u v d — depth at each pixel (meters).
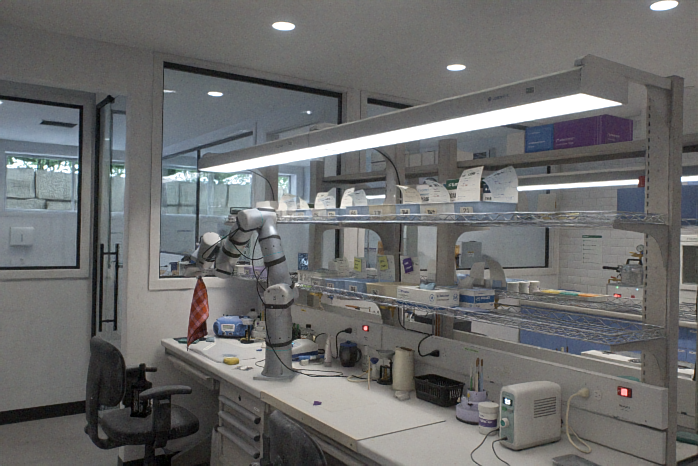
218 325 3.783
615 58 3.670
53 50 3.392
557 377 2.115
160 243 3.795
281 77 4.207
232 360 3.047
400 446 1.943
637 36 3.259
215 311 3.962
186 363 3.447
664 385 1.893
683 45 3.395
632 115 5.379
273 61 3.891
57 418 4.750
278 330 2.777
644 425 1.889
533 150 2.782
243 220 2.843
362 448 1.958
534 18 3.020
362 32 3.287
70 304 4.836
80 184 4.895
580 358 2.543
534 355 2.738
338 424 2.134
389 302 2.488
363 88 4.574
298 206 3.563
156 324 3.741
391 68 3.999
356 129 2.393
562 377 2.098
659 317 1.856
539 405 1.966
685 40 3.308
